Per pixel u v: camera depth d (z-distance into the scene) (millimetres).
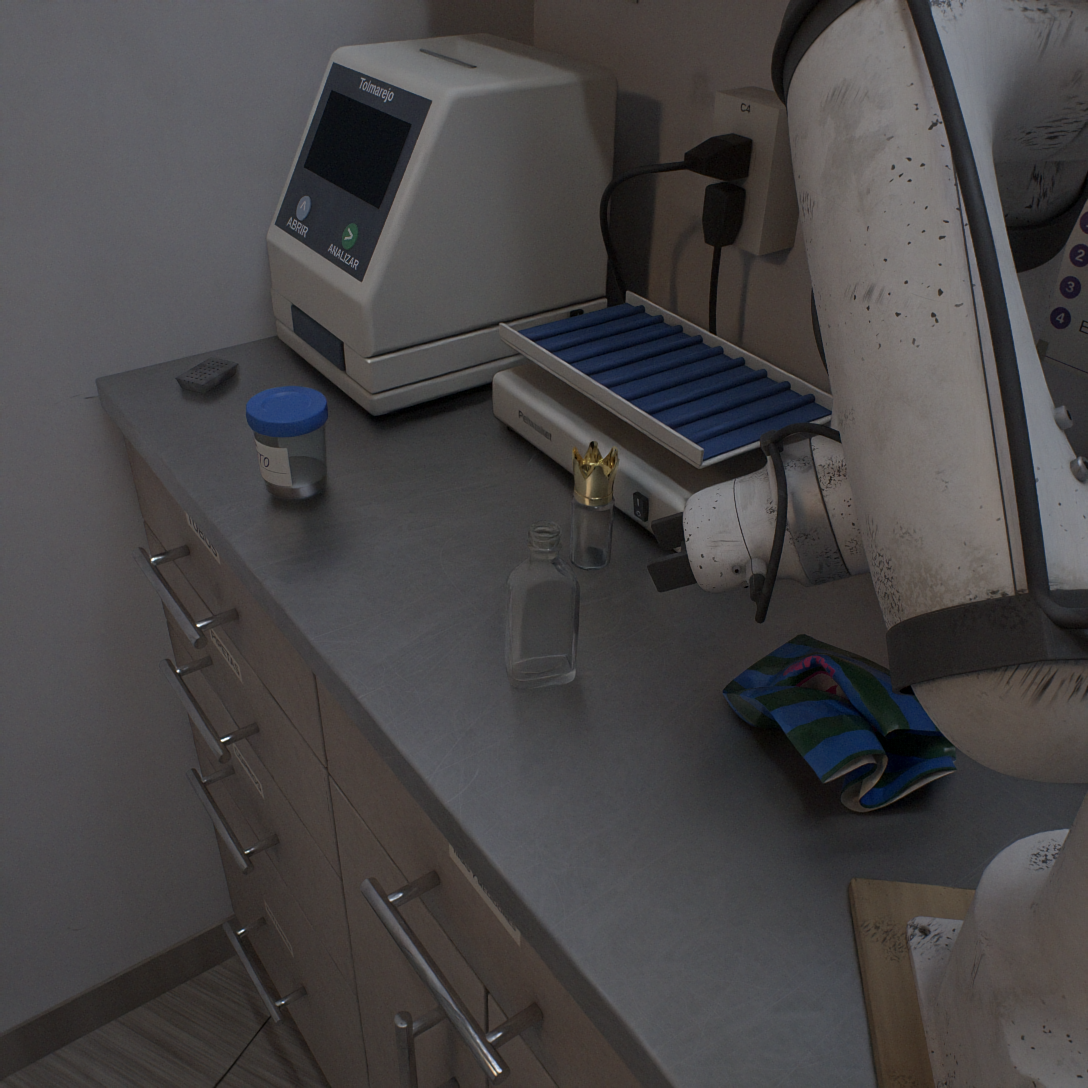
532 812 573
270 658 835
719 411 774
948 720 291
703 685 659
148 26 880
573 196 927
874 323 299
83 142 893
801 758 610
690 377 814
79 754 1189
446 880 655
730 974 496
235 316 1048
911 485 288
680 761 606
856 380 309
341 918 923
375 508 814
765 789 590
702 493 590
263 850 1120
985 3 304
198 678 1108
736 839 561
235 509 808
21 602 1060
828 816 575
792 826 569
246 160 981
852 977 496
